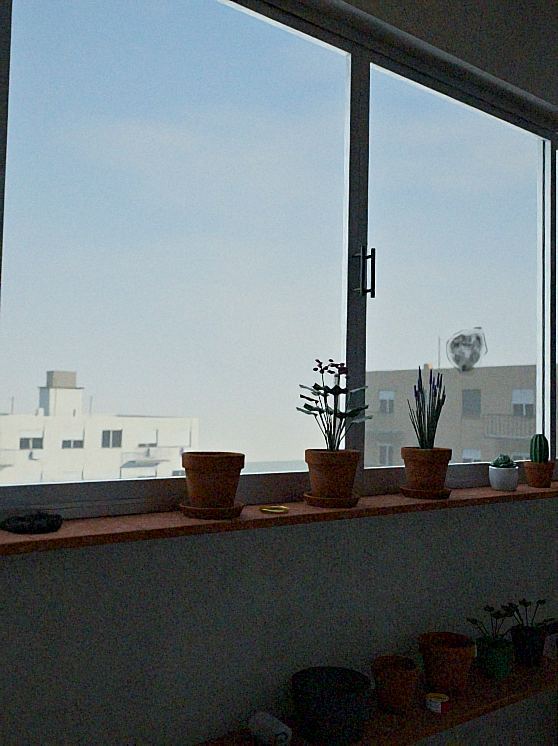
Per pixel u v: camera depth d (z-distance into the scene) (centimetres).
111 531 125.9
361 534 176.0
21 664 125.1
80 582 132.0
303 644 163.8
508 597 211.7
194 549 147.0
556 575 227.4
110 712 134.9
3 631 123.4
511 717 210.8
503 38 218.4
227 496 144.0
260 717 146.7
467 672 172.6
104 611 134.7
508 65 219.6
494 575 207.9
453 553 197.0
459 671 170.7
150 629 140.4
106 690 134.5
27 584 126.1
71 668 130.5
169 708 142.5
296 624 162.7
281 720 157.2
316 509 159.1
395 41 196.1
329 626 168.7
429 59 205.7
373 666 163.5
